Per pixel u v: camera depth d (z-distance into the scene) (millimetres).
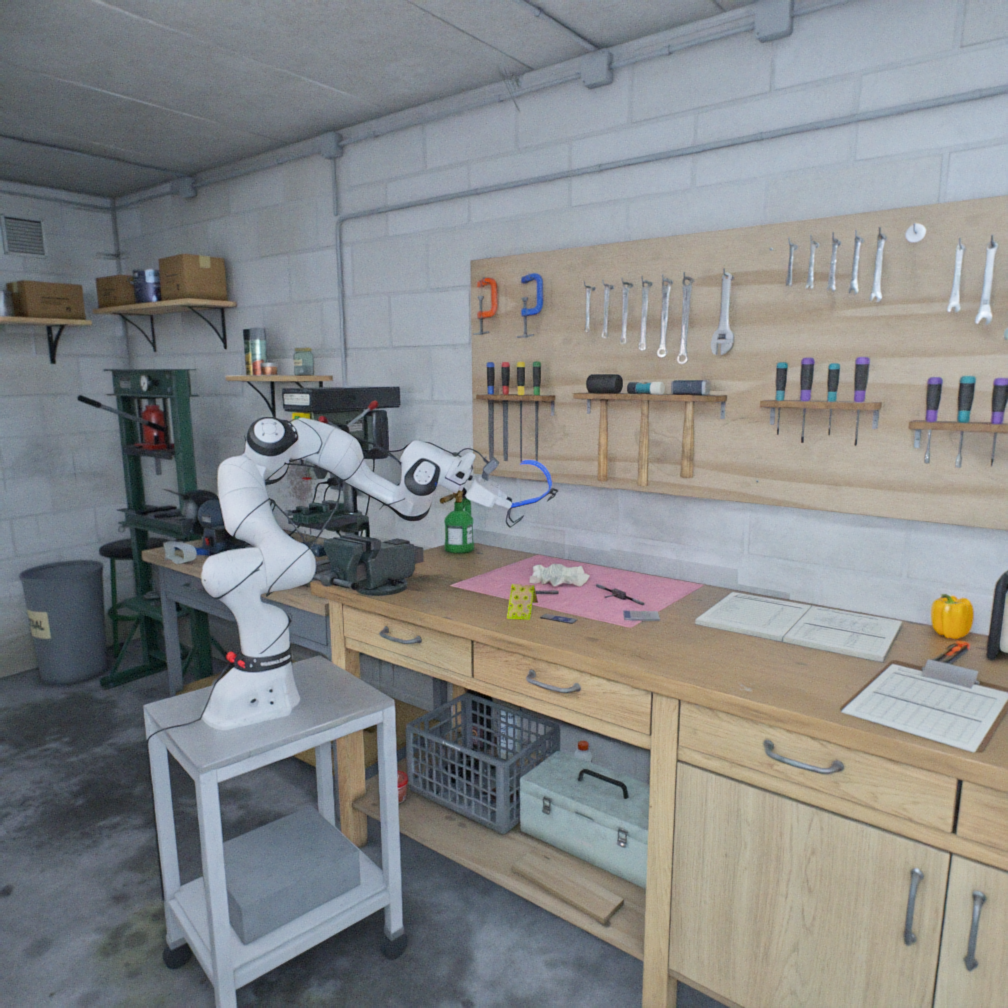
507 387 2375
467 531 2525
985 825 1228
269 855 1847
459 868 2275
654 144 2048
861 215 1727
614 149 2123
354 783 2319
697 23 1929
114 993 1826
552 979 1860
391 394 2657
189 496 2993
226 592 1647
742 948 1544
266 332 3252
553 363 2312
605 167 2128
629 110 2079
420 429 2766
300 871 1787
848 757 1349
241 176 3192
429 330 2662
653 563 2250
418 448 1967
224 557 1657
